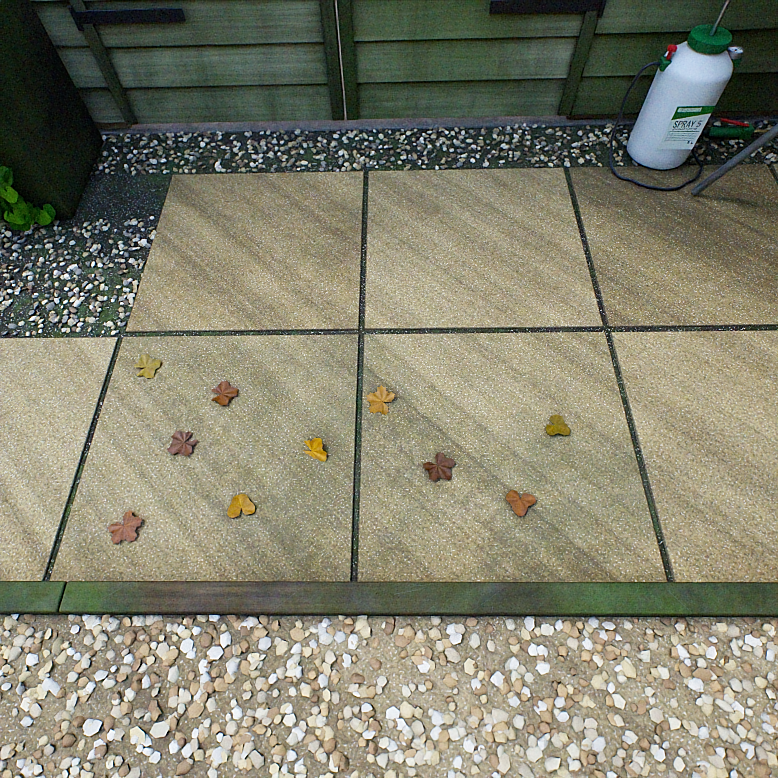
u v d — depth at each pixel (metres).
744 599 0.862
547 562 1.044
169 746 0.809
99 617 0.903
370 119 1.770
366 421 1.209
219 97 1.668
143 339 1.341
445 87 1.639
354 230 1.514
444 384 1.252
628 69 1.586
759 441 1.160
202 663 0.860
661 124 1.495
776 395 1.216
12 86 1.326
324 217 1.544
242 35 1.506
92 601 0.886
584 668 0.849
